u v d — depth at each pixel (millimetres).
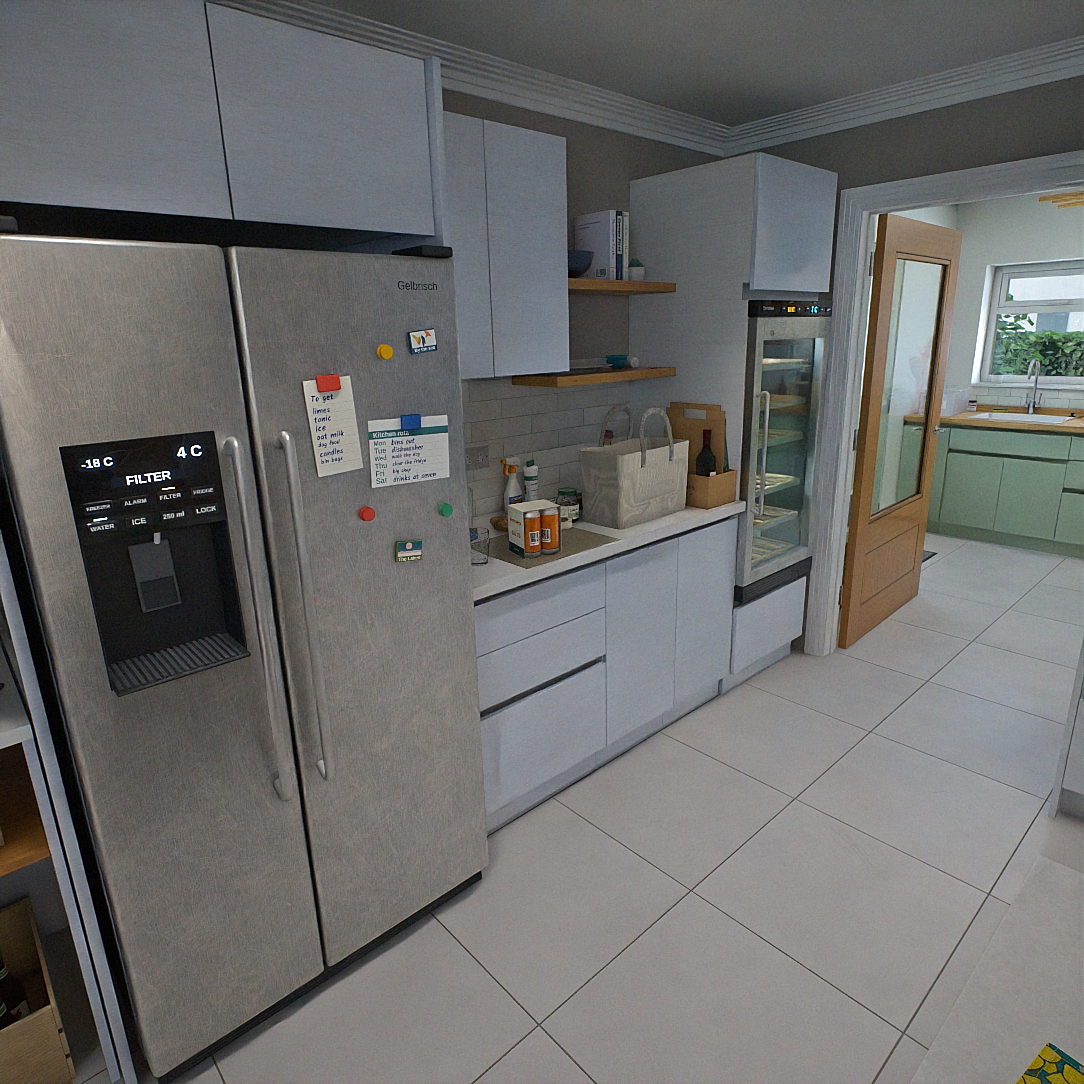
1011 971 745
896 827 2285
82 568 1219
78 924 1447
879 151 2831
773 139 3129
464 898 2046
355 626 1608
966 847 2188
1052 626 3746
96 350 1174
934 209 5054
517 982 1775
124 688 1285
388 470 1588
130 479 1241
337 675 1600
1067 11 2047
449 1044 1624
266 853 1560
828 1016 1665
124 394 1213
